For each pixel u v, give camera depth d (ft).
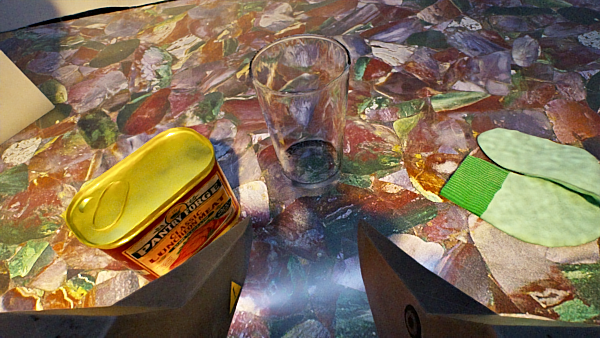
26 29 1.844
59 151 1.176
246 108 1.218
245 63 1.405
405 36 1.408
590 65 1.171
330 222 0.885
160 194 0.670
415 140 1.036
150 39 1.624
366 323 0.720
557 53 1.232
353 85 1.238
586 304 0.699
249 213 0.929
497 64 1.228
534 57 1.231
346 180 0.966
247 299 0.779
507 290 0.733
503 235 0.813
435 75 1.225
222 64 1.419
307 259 0.826
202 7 1.789
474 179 0.898
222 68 1.399
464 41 1.341
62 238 0.941
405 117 1.104
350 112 1.147
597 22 1.329
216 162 0.751
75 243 0.926
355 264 0.805
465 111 1.093
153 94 1.333
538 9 1.434
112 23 1.779
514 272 0.755
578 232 0.776
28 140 1.232
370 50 1.370
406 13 1.527
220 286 0.301
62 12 1.887
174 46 1.557
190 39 1.583
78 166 1.118
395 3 1.597
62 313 0.169
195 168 0.705
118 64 1.507
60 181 1.083
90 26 1.784
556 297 0.714
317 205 0.923
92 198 0.678
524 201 0.841
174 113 1.243
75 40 1.699
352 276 0.788
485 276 0.756
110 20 1.805
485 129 1.034
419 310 0.238
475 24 1.411
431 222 0.854
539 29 1.340
